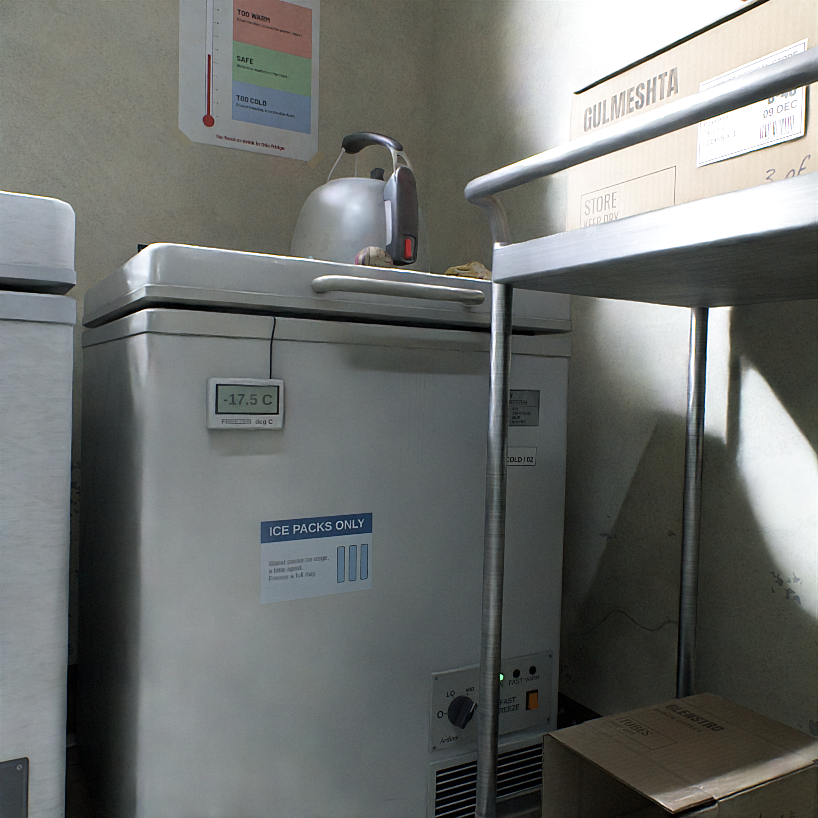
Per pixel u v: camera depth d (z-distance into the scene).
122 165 1.477
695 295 0.951
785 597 1.012
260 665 0.921
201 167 1.552
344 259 1.202
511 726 1.112
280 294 0.916
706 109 0.574
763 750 0.857
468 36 1.682
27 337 0.729
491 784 0.917
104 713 1.079
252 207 1.609
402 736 1.025
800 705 0.991
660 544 1.196
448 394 1.041
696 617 1.092
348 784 0.987
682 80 0.707
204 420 0.876
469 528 1.067
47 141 1.410
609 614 1.290
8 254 0.718
